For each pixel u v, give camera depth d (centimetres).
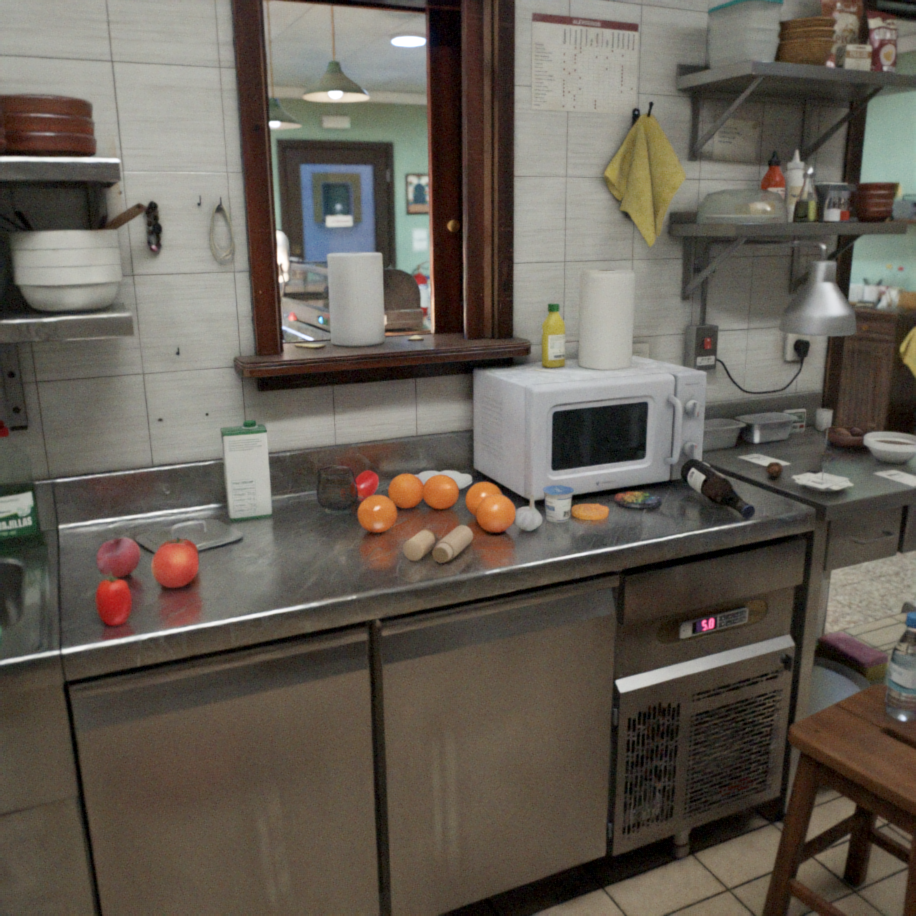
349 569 156.7
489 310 211.2
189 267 179.9
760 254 241.9
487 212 205.5
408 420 208.7
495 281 208.1
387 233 791.8
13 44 158.1
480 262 208.3
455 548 159.2
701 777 194.3
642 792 187.5
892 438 229.0
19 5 157.1
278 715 146.6
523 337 216.6
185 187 176.0
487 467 207.7
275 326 188.2
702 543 175.4
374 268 198.7
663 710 197.9
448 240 219.2
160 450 186.0
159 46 168.1
